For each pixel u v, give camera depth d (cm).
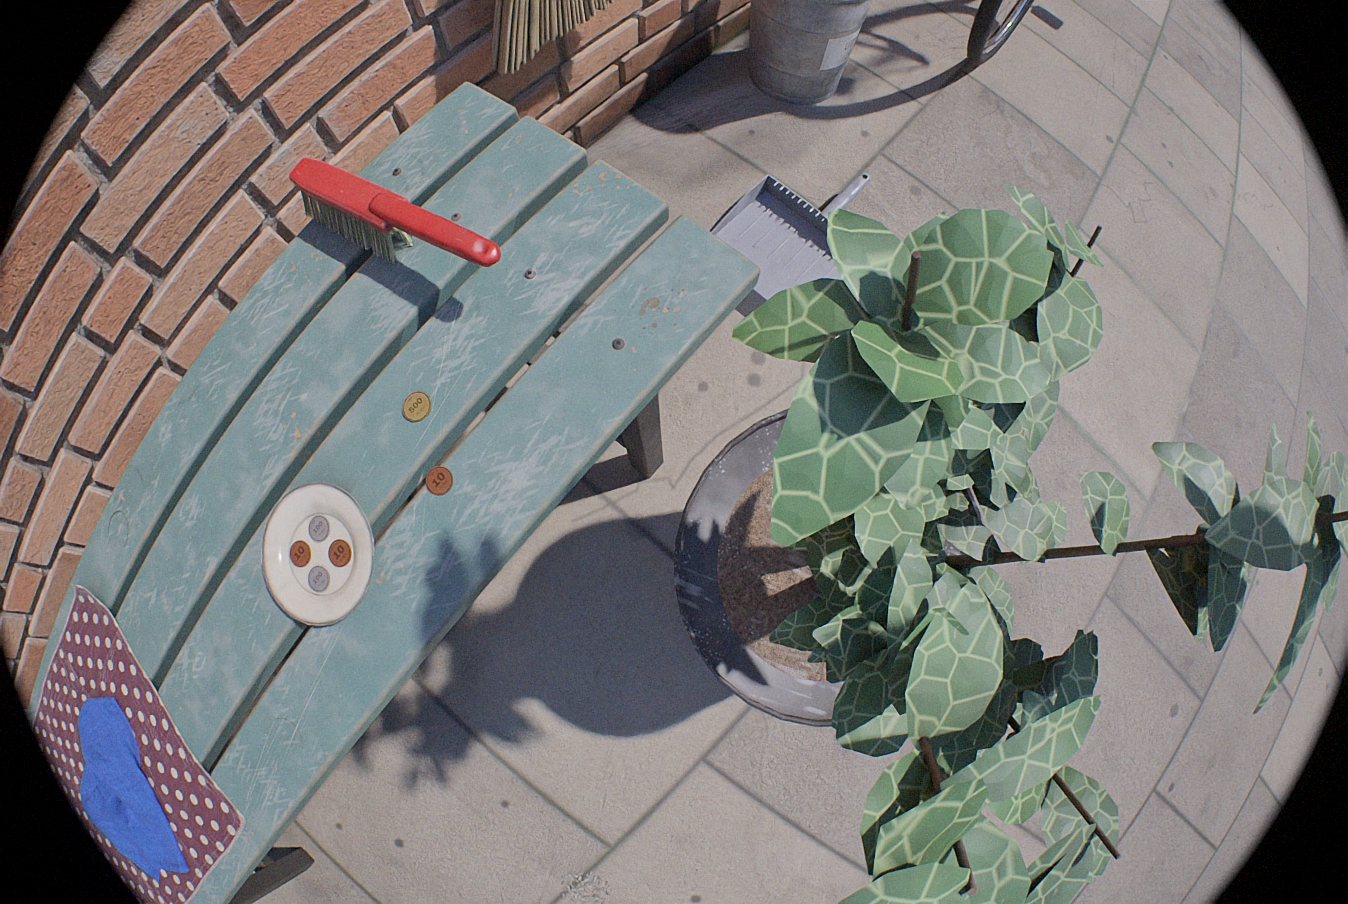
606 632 89.6
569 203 55.7
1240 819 76.1
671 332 52.8
